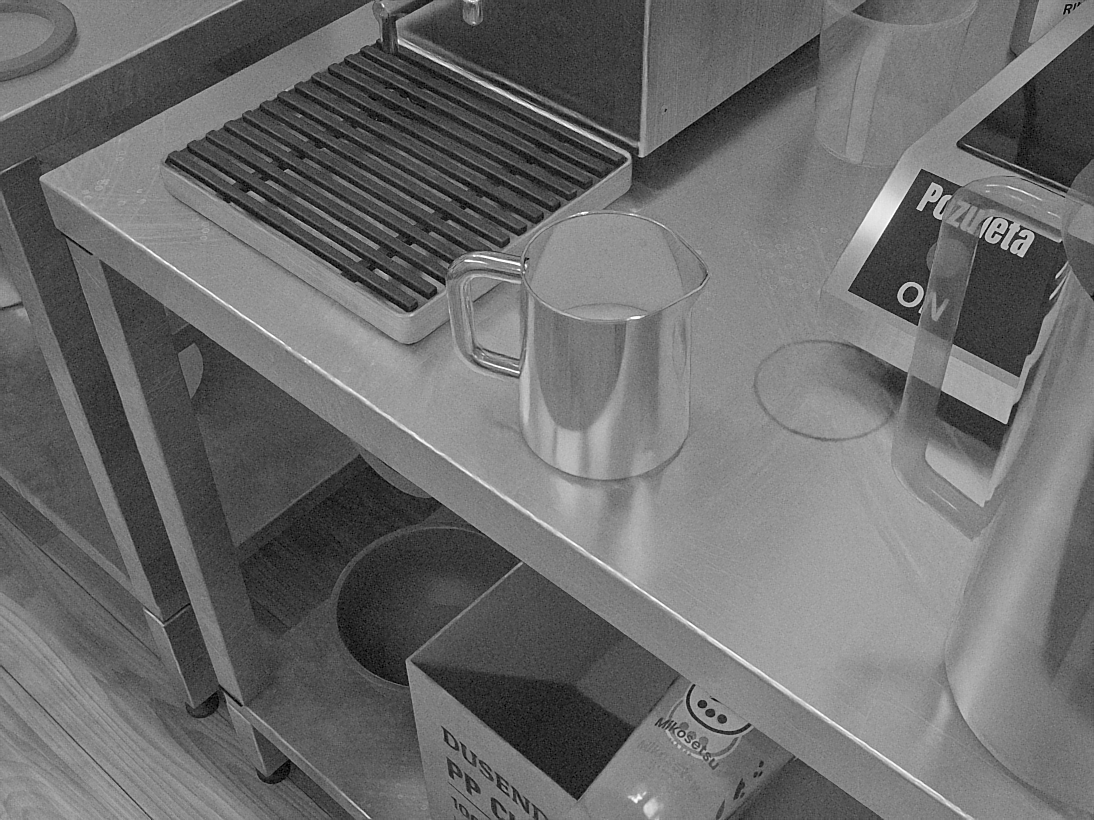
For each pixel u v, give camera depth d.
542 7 0.878
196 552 1.185
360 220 0.841
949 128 0.768
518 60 0.923
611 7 0.835
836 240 0.864
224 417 1.573
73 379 1.152
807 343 0.798
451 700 1.062
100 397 1.186
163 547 1.346
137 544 1.314
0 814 1.469
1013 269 0.714
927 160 0.748
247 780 1.492
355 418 0.790
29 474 1.517
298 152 0.901
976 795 0.595
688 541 0.697
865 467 0.730
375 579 1.409
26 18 1.077
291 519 1.491
